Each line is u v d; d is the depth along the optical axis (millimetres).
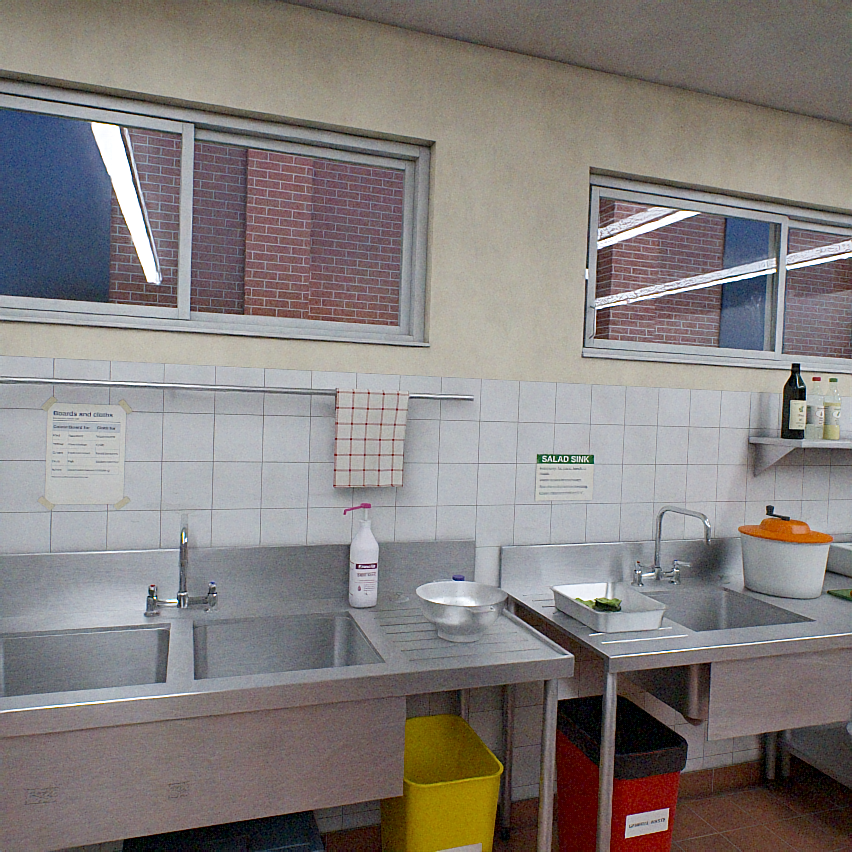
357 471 2245
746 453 2856
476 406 2460
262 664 2089
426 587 2054
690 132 2702
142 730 1497
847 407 3024
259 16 2168
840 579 2832
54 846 1451
